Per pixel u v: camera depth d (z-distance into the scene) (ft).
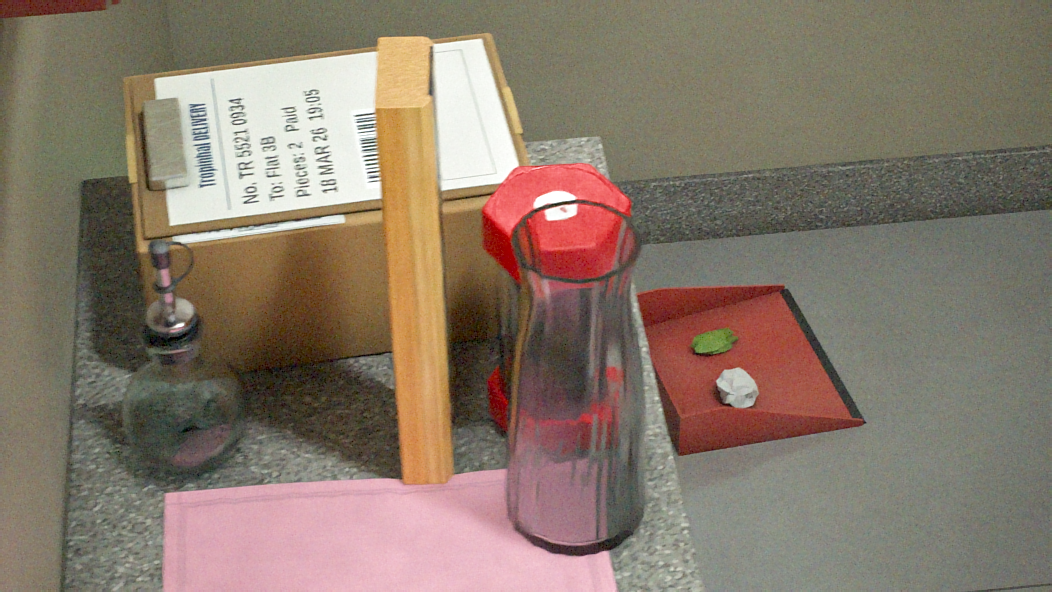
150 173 4.357
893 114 8.632
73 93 4.979
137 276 4.745
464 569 4.110
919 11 8.315
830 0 8.236
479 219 4.352
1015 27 8.414
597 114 8.474
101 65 5.614
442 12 8.083
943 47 8.440
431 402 4.127
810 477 7.934
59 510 4.182
